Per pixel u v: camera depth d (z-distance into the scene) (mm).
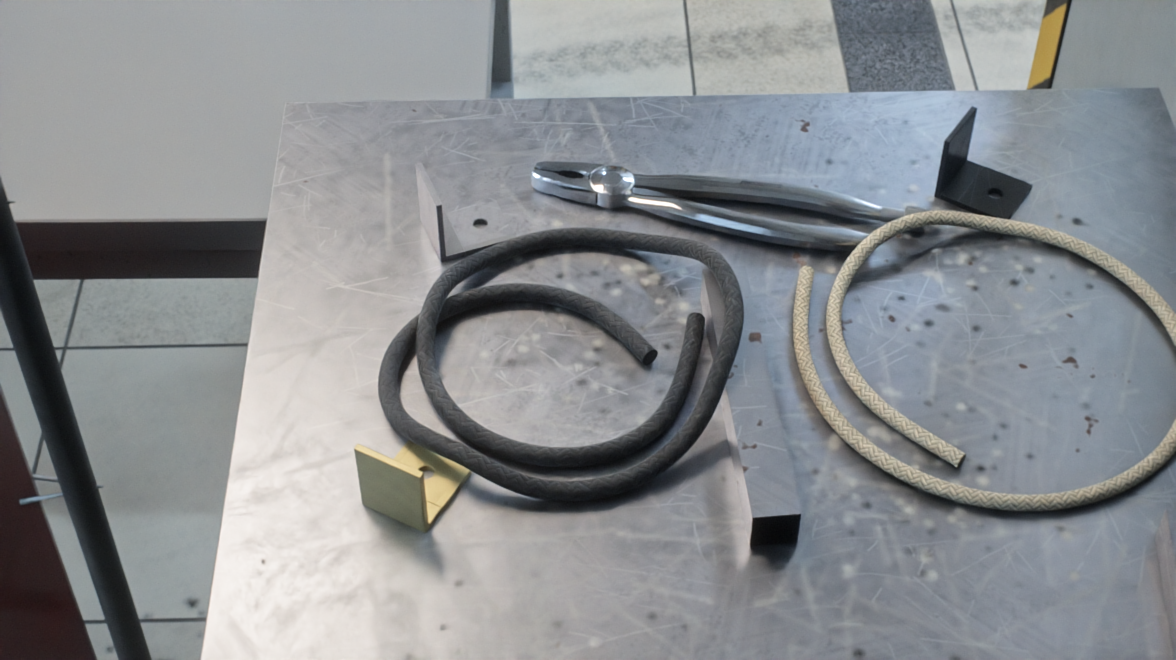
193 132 1367
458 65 1425
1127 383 979
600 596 880
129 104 1392
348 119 1145
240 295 2244
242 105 1390
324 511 919
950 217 1052
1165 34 1220
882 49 2600
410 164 1113
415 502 893
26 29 1462
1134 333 1006
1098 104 1152
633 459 943
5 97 1399
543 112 1149
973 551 899
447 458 923
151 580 1933
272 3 1486
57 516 1996
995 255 1052
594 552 899
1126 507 918
